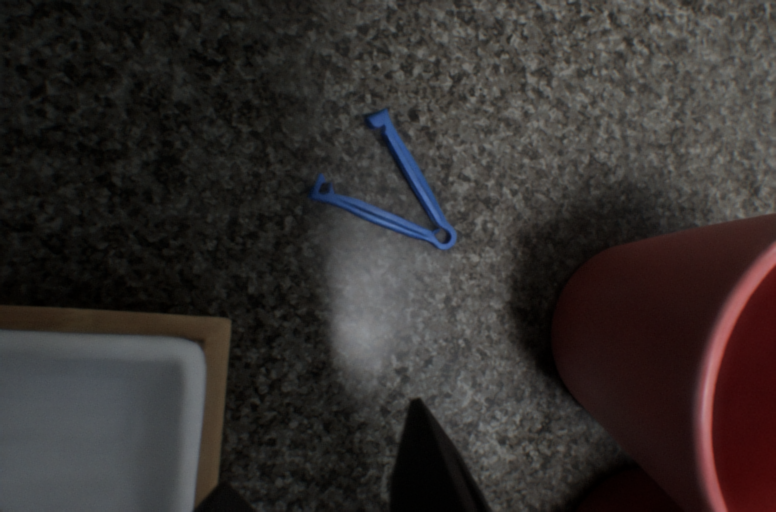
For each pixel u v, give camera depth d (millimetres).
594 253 215
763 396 195
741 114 229
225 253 181
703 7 222
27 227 167
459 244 201
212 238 180
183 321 144
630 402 144
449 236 196
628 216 218
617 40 213
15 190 165
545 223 209
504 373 208
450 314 202
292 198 186
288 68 183
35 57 165
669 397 125
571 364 188
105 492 153
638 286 154
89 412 151
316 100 186
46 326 137
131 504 156
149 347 132
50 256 169
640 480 212
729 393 205
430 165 197
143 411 156
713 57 224
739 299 116
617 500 206
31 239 167
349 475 195
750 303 202
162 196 176
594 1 210
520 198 206
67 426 149
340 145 189
